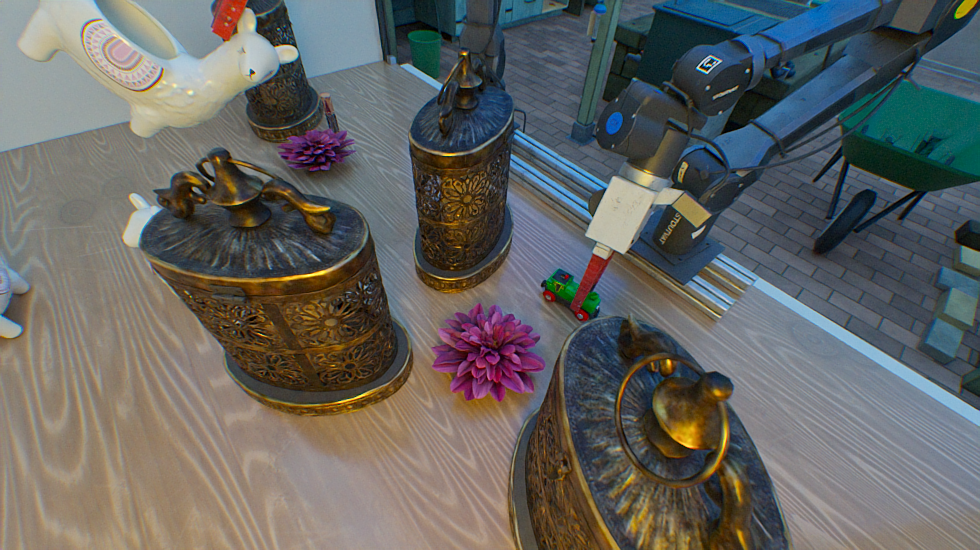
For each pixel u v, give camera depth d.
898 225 2.205
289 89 0.810
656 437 0.230
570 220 0.736
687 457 0.230
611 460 0.235
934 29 0.434
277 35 0.812
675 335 0.579
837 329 0.608
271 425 0.463
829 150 2.713
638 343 0.252
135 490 0.412
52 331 0.526
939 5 0.412
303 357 0.400
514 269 0.647
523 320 0.581
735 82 0.416
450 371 0.486
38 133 0.791
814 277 1.899
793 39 0.415
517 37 3.802
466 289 0.609
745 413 0.506
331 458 0.443
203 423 0.460
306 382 0.465
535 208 0.753
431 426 0.473
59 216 0.666
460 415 0.483
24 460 0.424
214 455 0.438
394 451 0.452
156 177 0.749
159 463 0.430
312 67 1.049
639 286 0.638
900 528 0.430
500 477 0.440
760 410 0.510
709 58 0.414
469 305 0.594
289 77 0.802
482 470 0.444
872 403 0.526
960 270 1.986
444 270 0.592
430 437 0.464
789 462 0.469
